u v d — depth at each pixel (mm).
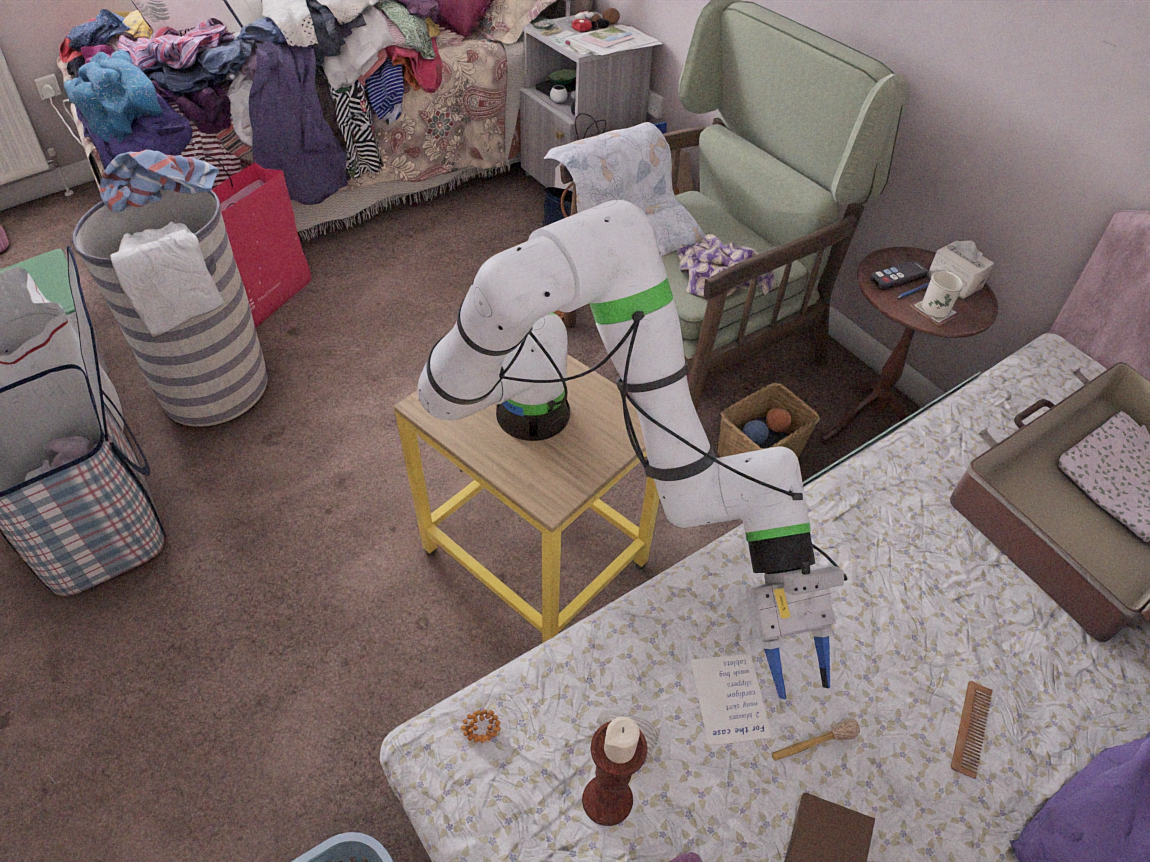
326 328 2652
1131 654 1300
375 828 1578
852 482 1552
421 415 1626
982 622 1343
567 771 1146
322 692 1778
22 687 1727
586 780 1138
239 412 2337
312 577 1988
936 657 1295
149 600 1913
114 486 1775
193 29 2608
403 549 2060
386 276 2862
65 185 3189
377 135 2861
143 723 1695
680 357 1171
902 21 1997
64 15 2826
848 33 2159
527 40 2941
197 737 1684
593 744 951
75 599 1900
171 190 2010
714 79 2299
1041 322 2027
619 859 1063
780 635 1179
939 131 2053
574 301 1079
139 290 1847
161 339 2031
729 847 1078
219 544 2041
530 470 1537
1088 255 1836
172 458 2234
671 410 1186
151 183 1978
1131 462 1587
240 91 2452
